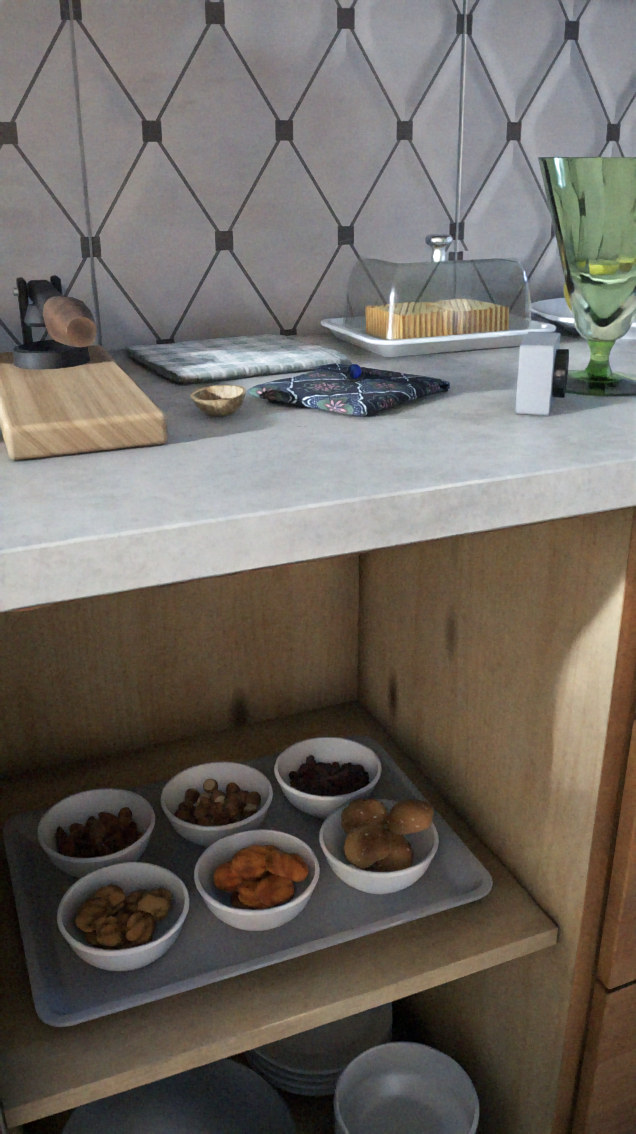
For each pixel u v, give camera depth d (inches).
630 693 25.82
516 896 31.00
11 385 24.69
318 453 21.47
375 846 29.74
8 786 36.74
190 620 37.98
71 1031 26.27
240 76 31.78
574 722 27.35
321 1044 40.67
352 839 30.36
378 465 20.60
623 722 26.12
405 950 28.93
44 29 29.13
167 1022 26.55
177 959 28.45
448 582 33.07
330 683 41.63
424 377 26.55
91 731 38.06
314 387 25.86
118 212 31.88
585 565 25.75
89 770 37.69
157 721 39.04
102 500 18.71
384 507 18.99
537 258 38.45
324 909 30.33
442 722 35.17
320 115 33.23
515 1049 33.76
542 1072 32.18
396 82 33.81
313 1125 38.86
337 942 28.18
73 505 18.46
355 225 35.13
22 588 16.78
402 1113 36.79
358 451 21.59
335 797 32.97
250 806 33.50
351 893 30.98
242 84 31.90
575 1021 30.33
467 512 19.79
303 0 31.65
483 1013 35.72
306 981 27.87
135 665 37.77
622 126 37.78
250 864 29.49
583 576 25.90
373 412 24.47
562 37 35.52
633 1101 32.06
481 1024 36.02
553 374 24.29
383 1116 36.67
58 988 27.16
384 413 24.72
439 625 34.20
